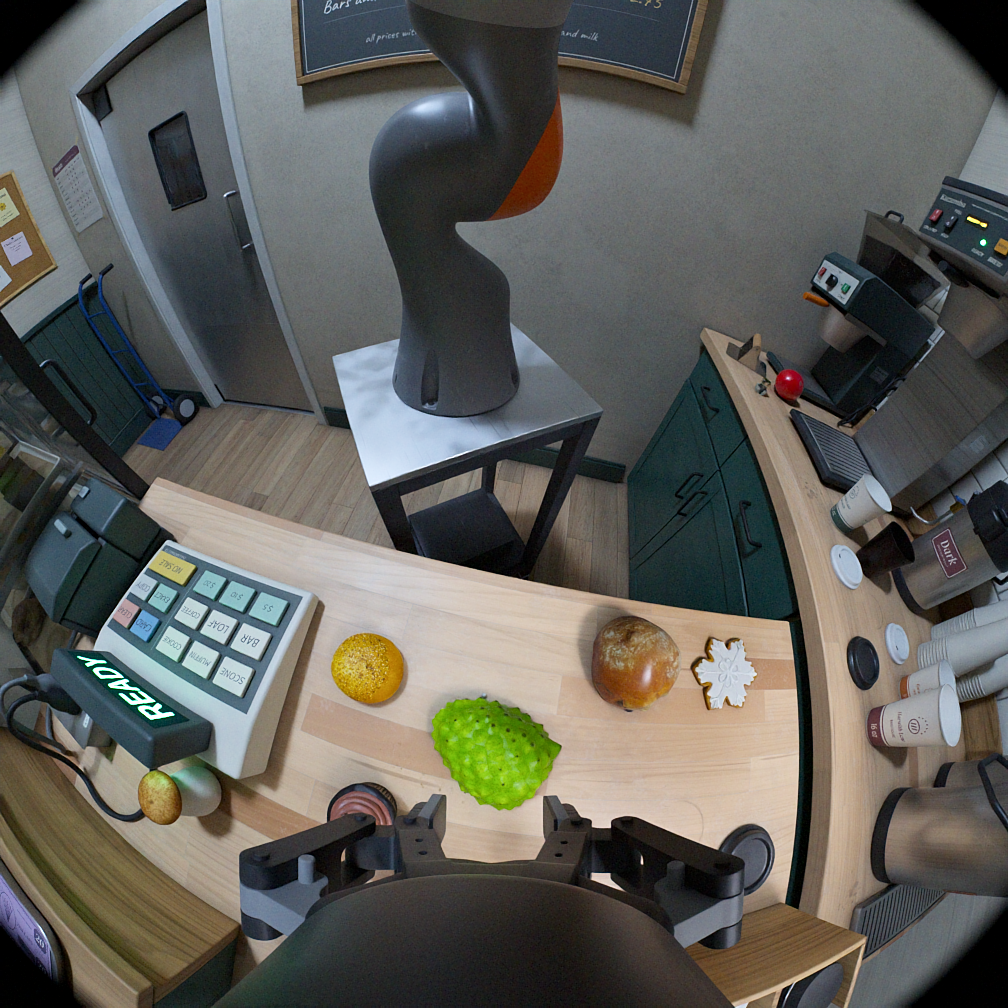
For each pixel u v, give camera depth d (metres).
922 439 0.396
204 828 0.170
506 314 0.453
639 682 0.267
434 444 0.482
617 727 0.288
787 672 0.318
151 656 0.218
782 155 0.406
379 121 0.549
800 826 0.238
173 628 0.242
